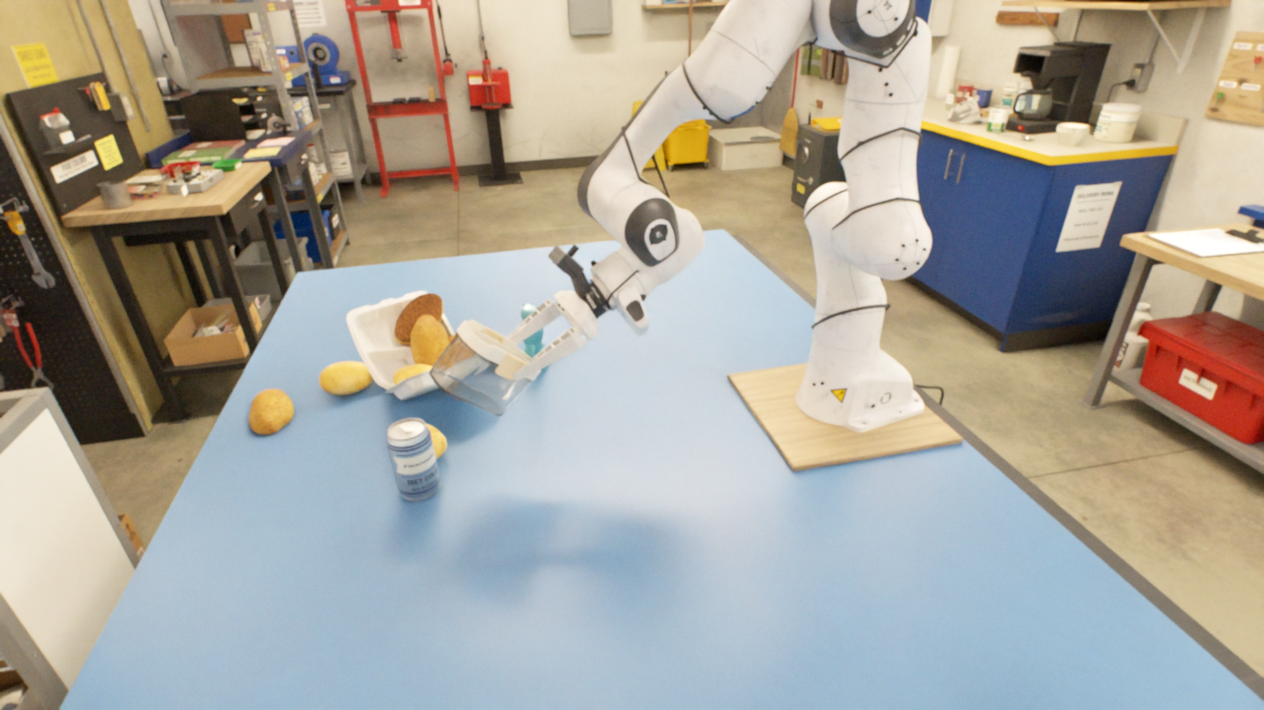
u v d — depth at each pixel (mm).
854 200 986
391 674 781
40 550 1017
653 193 951
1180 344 2366
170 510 1045
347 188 6108
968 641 796
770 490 1042
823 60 5163
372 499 1053
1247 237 2294
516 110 6191
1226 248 2237
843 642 800
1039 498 1012
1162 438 2496
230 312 2983
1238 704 718
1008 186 2905
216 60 3903
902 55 895
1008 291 2982
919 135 949
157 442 2678
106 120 2658
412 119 6051
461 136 6204
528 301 1702
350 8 5275
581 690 756
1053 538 936
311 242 4069
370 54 5739
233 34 5454
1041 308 3012
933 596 855
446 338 1373
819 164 4780
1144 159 2740
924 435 1135
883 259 962
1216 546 2025
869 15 808
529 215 5204
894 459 1100
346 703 751
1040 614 826
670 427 1199
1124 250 2948
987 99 3557
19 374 2493
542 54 6009
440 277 1864
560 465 1113
